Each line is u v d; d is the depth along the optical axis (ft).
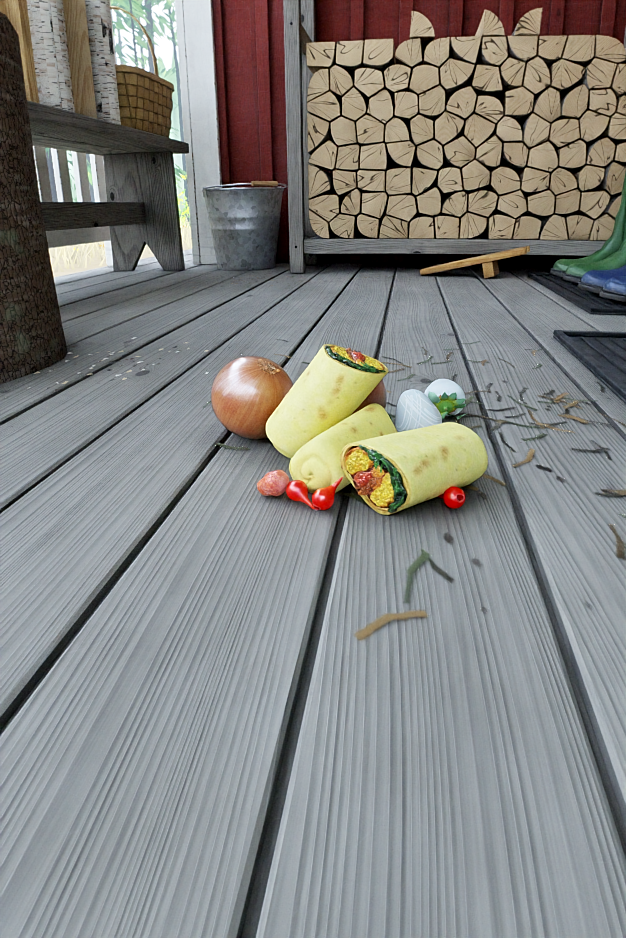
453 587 1.153
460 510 1.444
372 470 1.377
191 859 0.668
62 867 0.657
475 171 6.047
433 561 1.238
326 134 6.138
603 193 5.956
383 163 6.138
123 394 2.395
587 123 5.747
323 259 7.796
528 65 5.626
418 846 0.679
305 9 6.498
